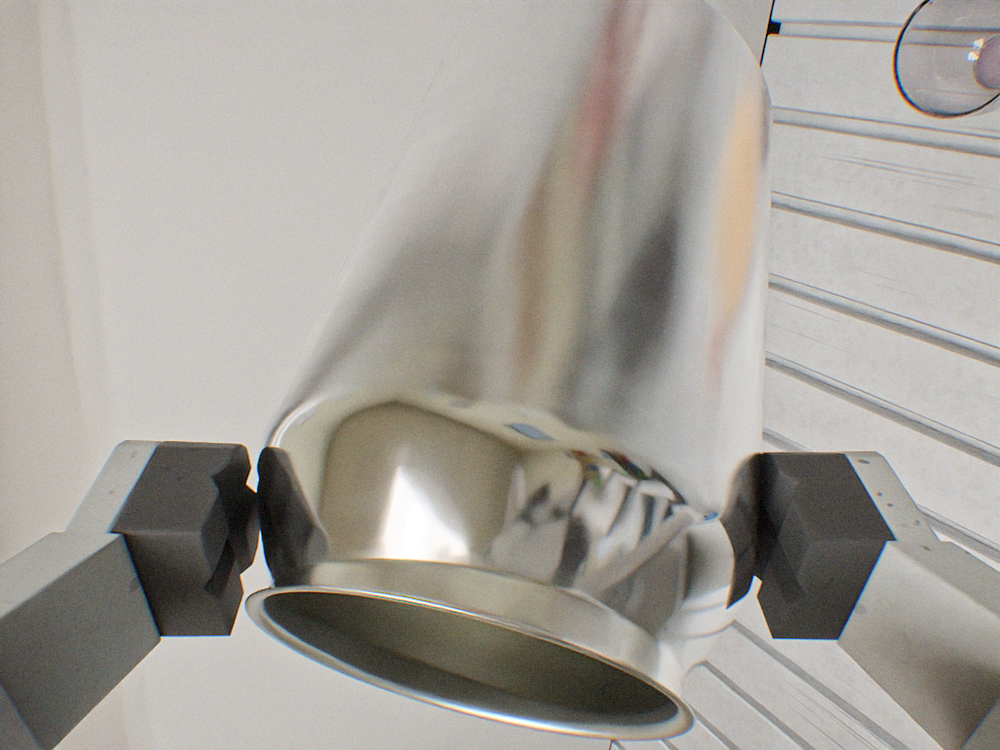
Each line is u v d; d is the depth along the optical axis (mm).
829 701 533
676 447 76
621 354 78
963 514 438
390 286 87
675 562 75
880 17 434
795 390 519
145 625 84
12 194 285
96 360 327
